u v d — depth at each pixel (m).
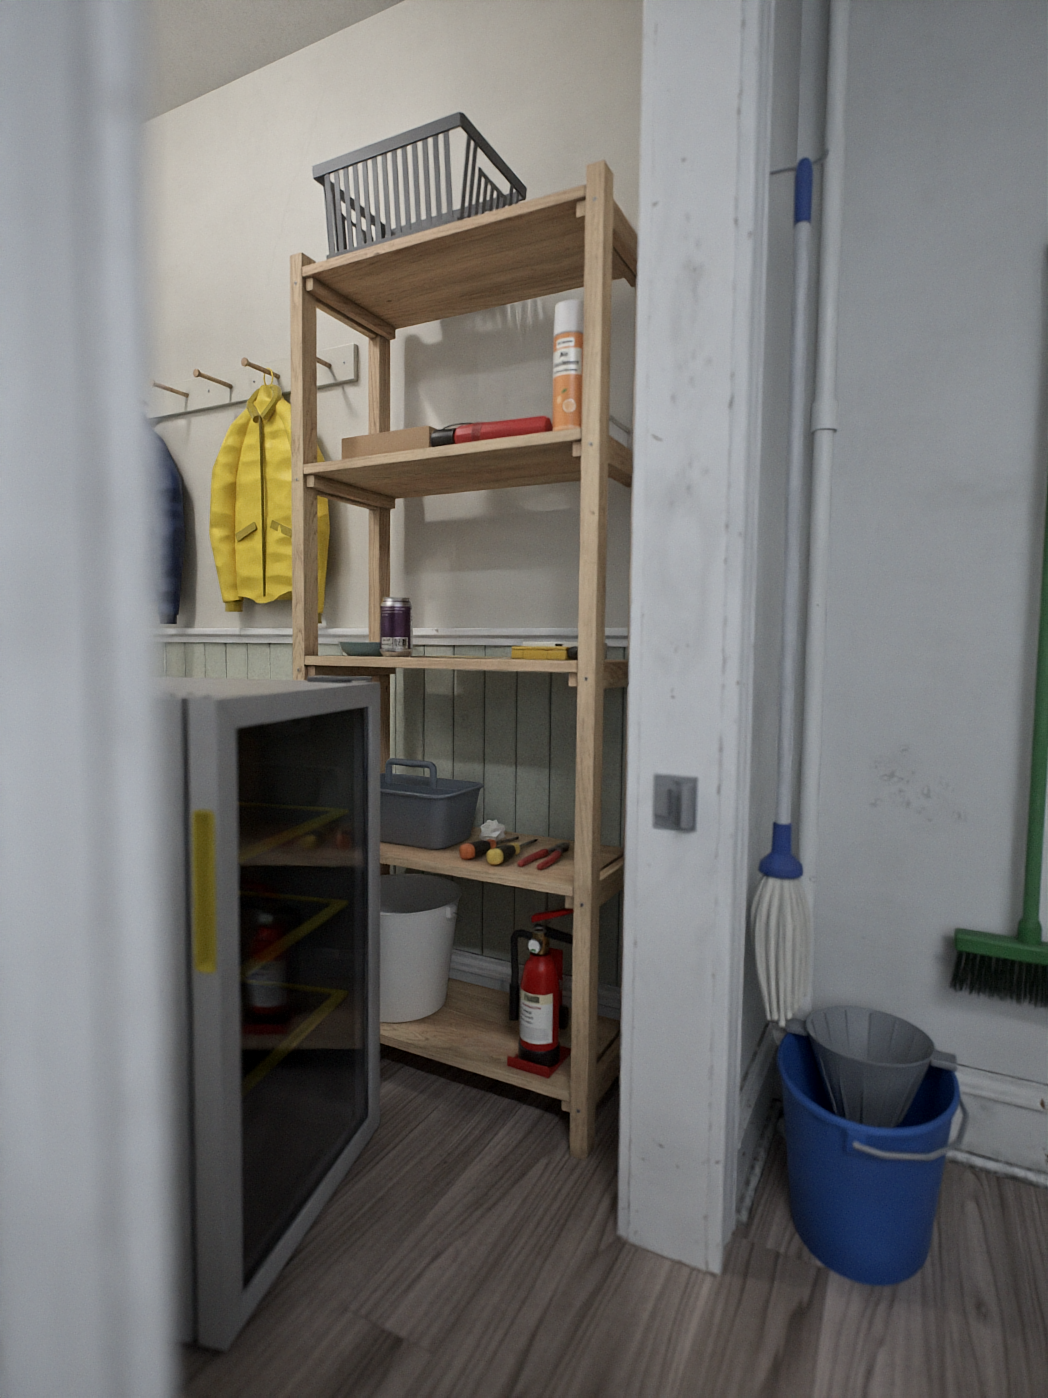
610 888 1.433
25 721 0.217
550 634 1.701
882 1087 1.197
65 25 0.217
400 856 1.524
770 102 1.091
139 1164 0.251
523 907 1.798
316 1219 1.218
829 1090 1.267
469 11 1.739
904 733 1.403
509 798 1.801
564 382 1.354
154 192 2.251
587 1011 1.346
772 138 1.222
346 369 1.934
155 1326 0.259
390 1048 1.739
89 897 0.234
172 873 0.943
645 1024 1.147
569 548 1.694
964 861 1.369
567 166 1.649
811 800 1.399
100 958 0.238
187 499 2.255
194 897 0.935
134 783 0.244
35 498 0.216
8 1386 0.224
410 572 1.897
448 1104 1.529
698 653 1.080
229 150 2.104
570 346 1.347
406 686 1.922
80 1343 0.239
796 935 1.207
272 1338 1.008
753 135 1.015
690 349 1.063
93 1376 0.243
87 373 0.227
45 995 0.225
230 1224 0.972
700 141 1.042
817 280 1.431
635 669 1.130
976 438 1.327
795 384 1.194
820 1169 1.117
